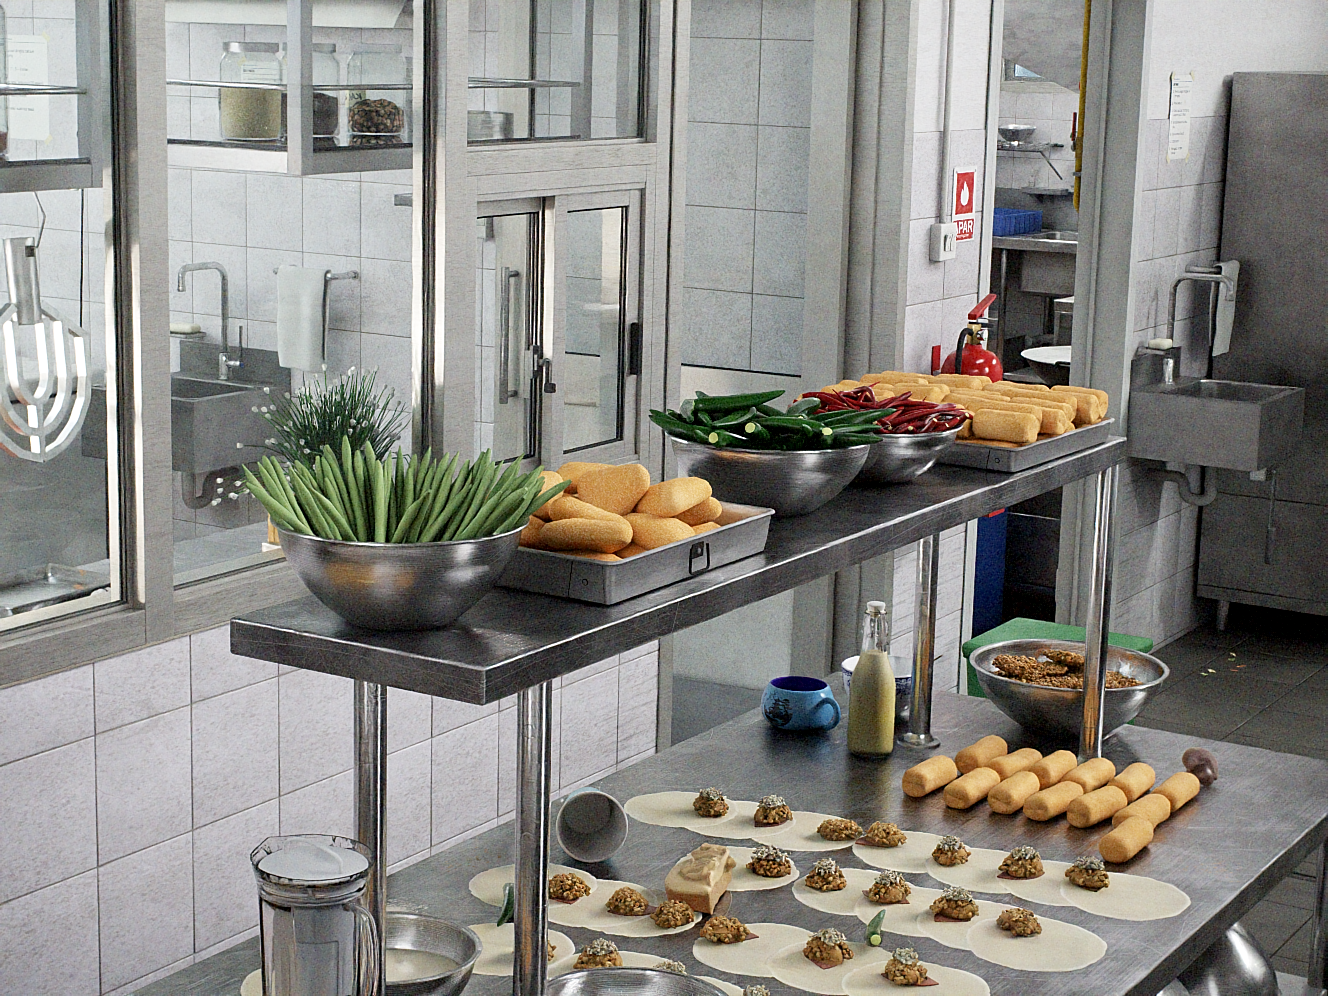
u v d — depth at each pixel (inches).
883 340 217.69
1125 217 264.27
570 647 85.76
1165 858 119.97
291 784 151.51
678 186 181.86
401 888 113.10
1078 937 109.08
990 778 128.70
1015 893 114.38
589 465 99.72
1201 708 264.34
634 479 96.18
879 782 130.90
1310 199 281.65
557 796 178.36
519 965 87.03
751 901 112.60
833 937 105.22
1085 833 123.42
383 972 91.51
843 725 141.43
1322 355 283.69
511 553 85.90
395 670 83.35
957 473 119.22
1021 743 138.77
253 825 148.83
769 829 122.54
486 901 111.63
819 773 132.20
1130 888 115.48
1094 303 267.37
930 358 224.33
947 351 227.36
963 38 222.23
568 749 178.86
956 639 237.52
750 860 118.04
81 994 137.62
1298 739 253.57
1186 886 116.09
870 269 216.78
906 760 134.97
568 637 85.67
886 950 107.04
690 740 137.68
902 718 143.18
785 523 106.14
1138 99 261.45
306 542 83.66
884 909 110.22
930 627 136.57
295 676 150.53
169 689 140.77
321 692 152.95
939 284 224.01
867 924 110.07
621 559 89.95
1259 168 284.31
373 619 84.92
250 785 148.11
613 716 183.77
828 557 102.25
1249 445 263.27
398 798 161.41
